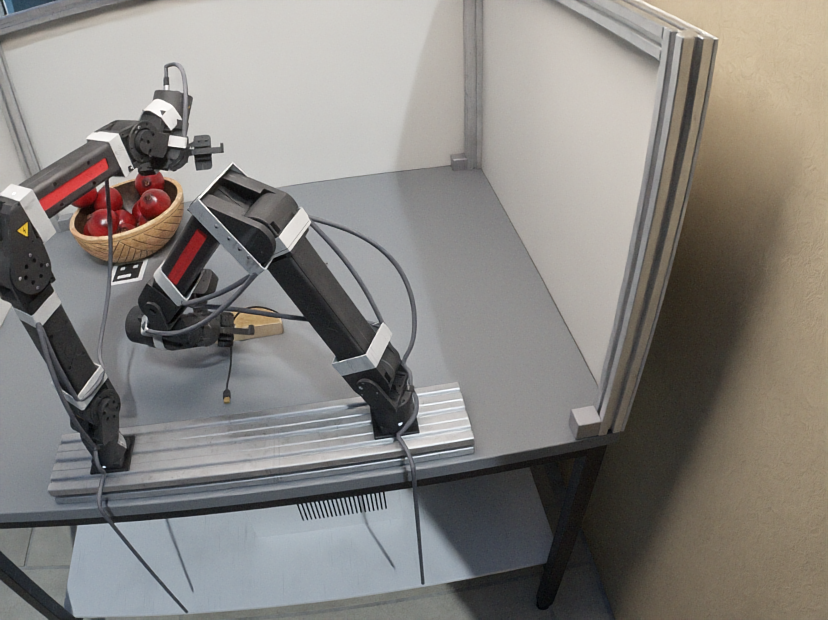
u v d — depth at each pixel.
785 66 0.595
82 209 1.390
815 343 0.633
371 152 1.597
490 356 1.084
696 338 0.923
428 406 0.950
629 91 0.735
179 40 1.307
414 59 1.444
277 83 1.427
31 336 0.717
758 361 0.758
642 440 1.175
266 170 1.579
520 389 1.020
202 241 0.746
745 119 0.700
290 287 0.761
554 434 0.943
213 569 1.336
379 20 1.364
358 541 1.389
